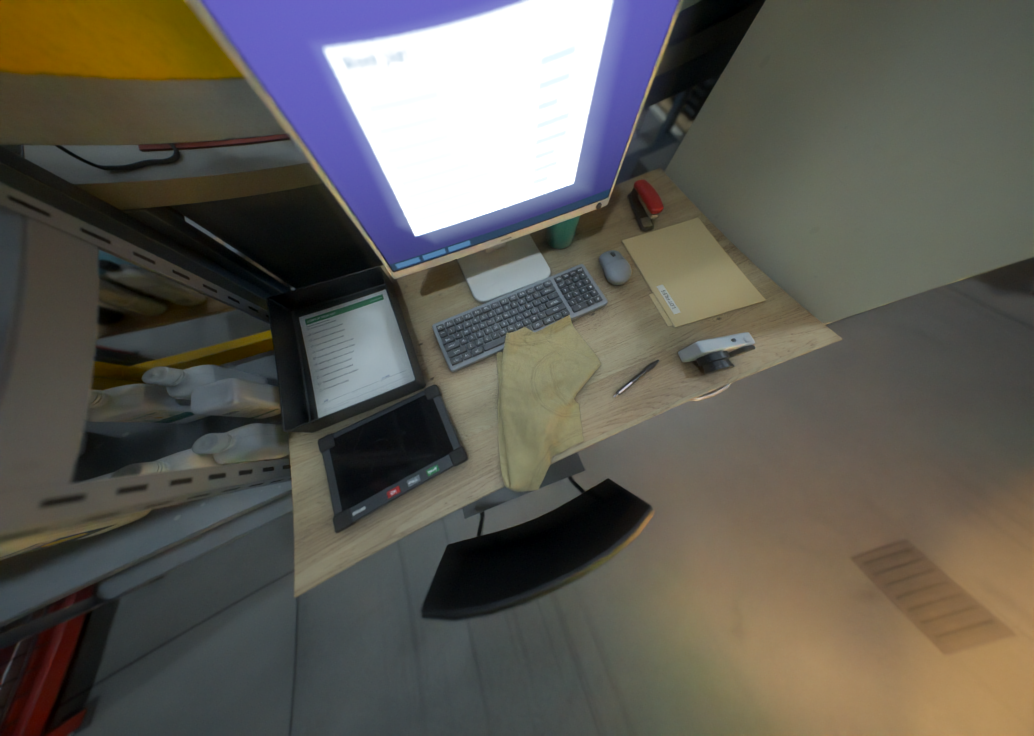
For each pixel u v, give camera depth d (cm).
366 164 34.5
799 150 55.6
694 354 51.8
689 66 75.9
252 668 98.2
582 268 62.2
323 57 27.5
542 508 110.7
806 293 61.1
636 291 62.4
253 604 103.4
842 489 113.7
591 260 66.1
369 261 90.2
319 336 58.8
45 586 63.6
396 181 37.2
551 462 48.9
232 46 26.0
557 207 52.2
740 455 117.6
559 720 91.6
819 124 53.0
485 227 49.2
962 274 47.4
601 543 39.4
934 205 47.1
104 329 105.1
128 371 79.5
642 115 186.2
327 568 44.1
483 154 38.7
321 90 28.9
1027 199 43.0
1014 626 102.7
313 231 75.4
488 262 64.9
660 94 78.1
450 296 62.9
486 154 38.9
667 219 70.2
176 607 104.7
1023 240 43.9
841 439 120.2
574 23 32.6
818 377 129.9
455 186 40.8
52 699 95.0
